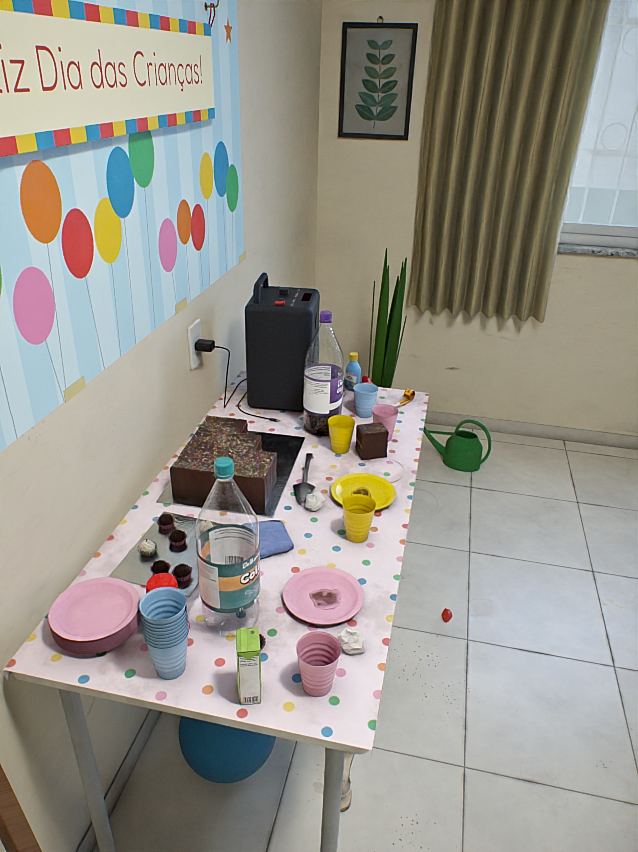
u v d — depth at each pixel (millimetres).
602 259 2808
